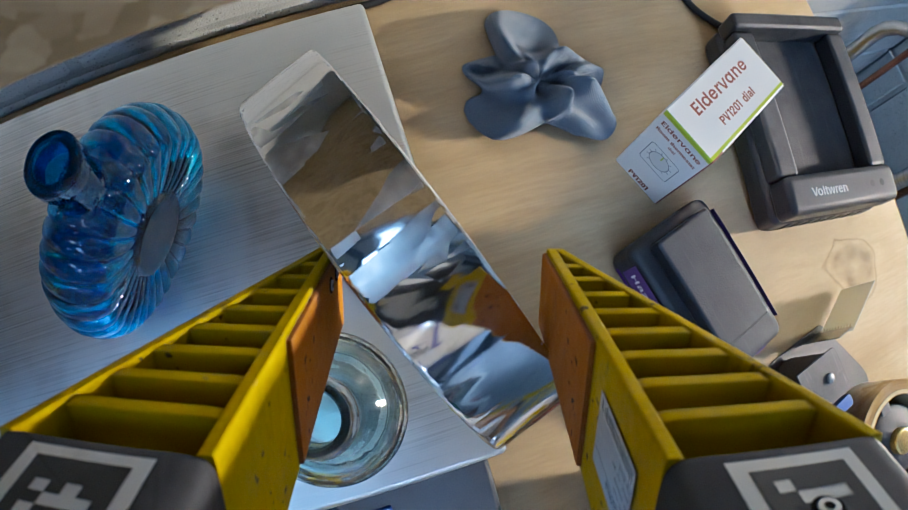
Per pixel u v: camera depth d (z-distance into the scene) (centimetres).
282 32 41.5
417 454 37.1
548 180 47.8
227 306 11.8
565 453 43.9
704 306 41.3
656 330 10.9
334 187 13.6
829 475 6.3
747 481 6.4
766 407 8.1
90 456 6.6
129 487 6.1
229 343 10.8
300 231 39.0
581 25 50.9
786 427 8.0
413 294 13.5
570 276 13.8
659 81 50.7
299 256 38.7
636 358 9.8
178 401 8.9
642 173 46.8
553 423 44.2
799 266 48.9
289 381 10.8
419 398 37.7
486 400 14.7
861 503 5.7
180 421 7.9
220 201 38.8
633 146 45.4
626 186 48.4
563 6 51.1
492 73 48.5
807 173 46.9
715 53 49.5
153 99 39.6
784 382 8.7
